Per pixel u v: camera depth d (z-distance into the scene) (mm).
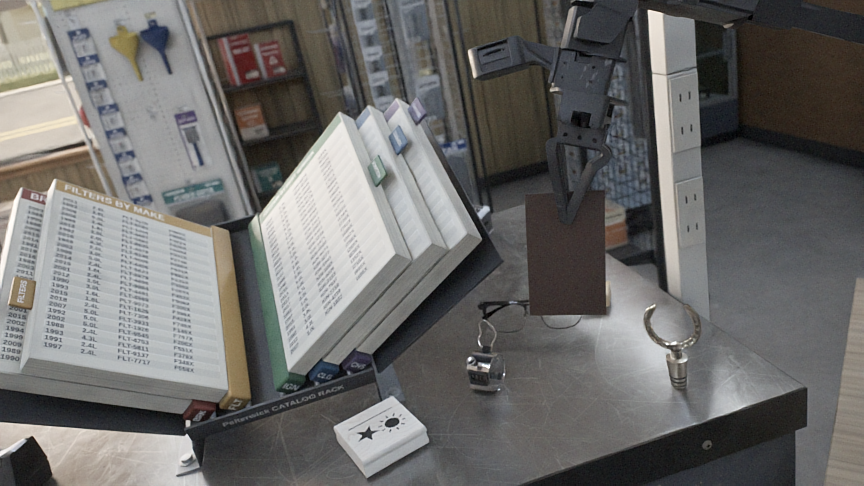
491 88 4501
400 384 829
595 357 800
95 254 773
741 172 4010
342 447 739
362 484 678
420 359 873
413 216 727
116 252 796
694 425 663
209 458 771
